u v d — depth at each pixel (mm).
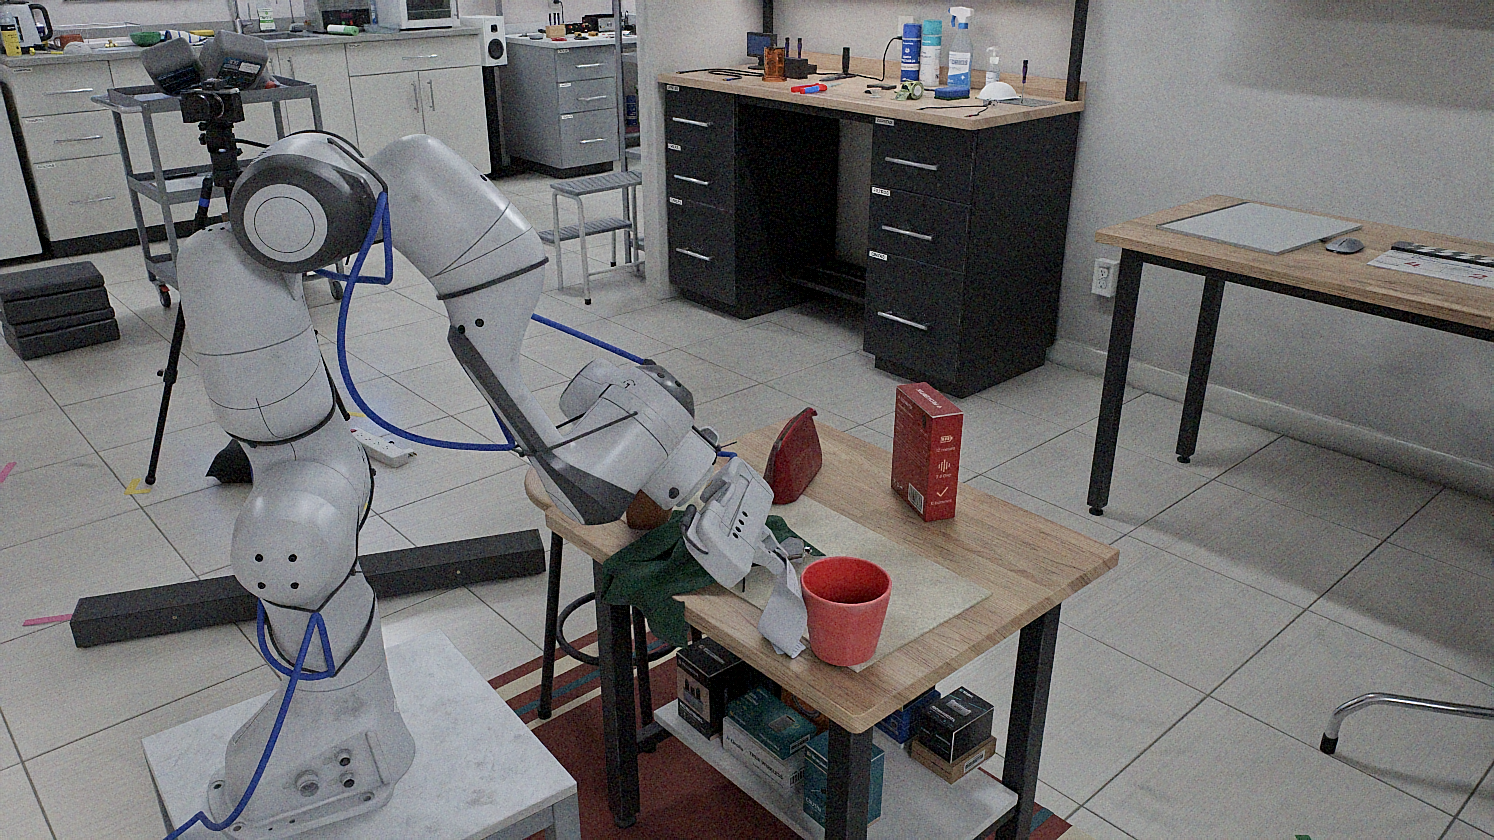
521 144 6957
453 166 1018
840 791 1360
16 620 2439
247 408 1042
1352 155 2990
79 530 2808
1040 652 1588
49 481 3058
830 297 4583
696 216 4270
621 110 4732
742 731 1735
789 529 1586
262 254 945
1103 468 2818
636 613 1963
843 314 4381
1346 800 1934
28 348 3909
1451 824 1882
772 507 1652
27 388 3680
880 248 3602
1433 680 2244
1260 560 2675
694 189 4235
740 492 1312
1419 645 2355
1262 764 2020
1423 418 3034
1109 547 1550
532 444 1093
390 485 3039
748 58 4474
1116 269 3604
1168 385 3579
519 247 1045
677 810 1909
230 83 4003
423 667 1446
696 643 1831
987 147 3265
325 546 1051
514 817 1211
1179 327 3508
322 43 5586
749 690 1864
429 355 3964
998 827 1688
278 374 1041
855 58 4156
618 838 1849
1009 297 3581
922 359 3595
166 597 2399
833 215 4460
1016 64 3692
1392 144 2908
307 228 936
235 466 3013
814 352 3989
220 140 2744
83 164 5058
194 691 2214
